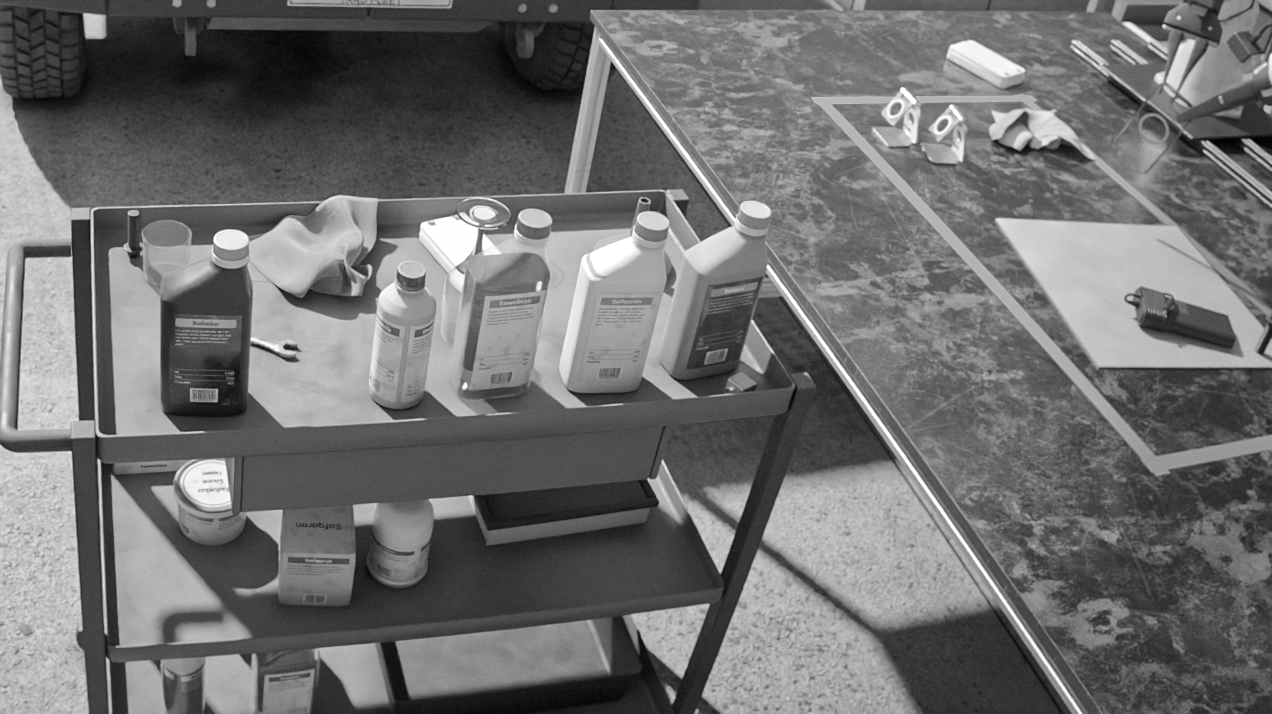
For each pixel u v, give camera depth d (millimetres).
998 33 2664
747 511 1729
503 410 1597
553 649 2091
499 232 1938
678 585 1817
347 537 1726
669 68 2387
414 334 1529
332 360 1657
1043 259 1906
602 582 1816
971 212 2021
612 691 1979
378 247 1882
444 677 2029
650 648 2307
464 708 1929
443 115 4003
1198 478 1489
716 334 1639
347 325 1722
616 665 2042
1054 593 1323
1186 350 1718
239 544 1834
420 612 1750
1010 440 1546
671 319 1661
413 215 1937
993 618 2385
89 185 3517
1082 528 1412
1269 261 1945
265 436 1485
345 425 1498
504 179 3709
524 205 1964
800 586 2452
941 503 1500
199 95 3994
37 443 1473
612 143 3933
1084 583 1336
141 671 1998
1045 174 2147
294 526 1737
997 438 1549
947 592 2444
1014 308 1796
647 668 2034
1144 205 2077
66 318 3022
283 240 1835
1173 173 2184
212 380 1520
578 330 1596
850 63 2470
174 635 1683
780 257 1876
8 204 3406
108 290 1745
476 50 4408
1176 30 1962
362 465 1549
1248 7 2257
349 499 1573
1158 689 1203
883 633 2351
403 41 4424
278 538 1850
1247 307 1826
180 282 1476
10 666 2168
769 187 2046
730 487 2690
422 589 1786
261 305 1744
